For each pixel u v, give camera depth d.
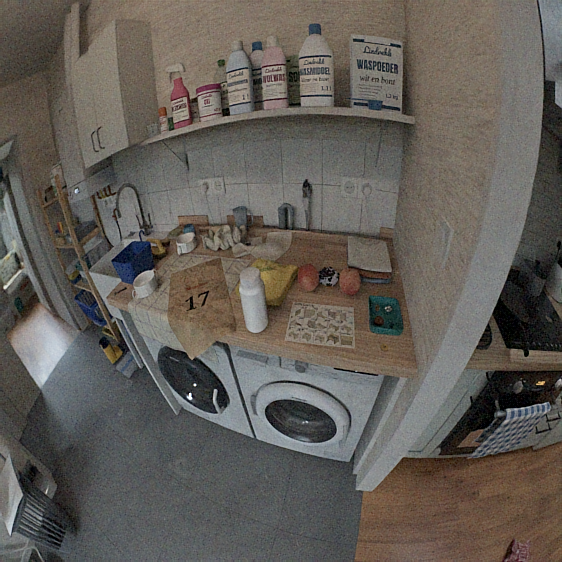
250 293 0.601
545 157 0.500
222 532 0.907
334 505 0.999
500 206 0.248
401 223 0.865
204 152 1.088
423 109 0.528
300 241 1.070
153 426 1.349
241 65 0.659
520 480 0.696
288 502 1.035
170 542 0.821
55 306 2.129
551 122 0.317
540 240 0.696
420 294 0.590
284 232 1.095
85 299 1.967
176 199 1.287
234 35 0.745
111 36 0.565
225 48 0.785
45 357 1.708
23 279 2.552
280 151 0.995
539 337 0.492
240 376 0.943
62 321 2.181
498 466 0.853
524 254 0.782
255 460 1.220
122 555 0.676
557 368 0.402
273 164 1.036
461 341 0.396
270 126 0.948
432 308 0.490
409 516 0.866
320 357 0.615
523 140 0.179
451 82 0.320
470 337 0.383
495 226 0.266
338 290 0.799
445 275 0.427
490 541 0.546
